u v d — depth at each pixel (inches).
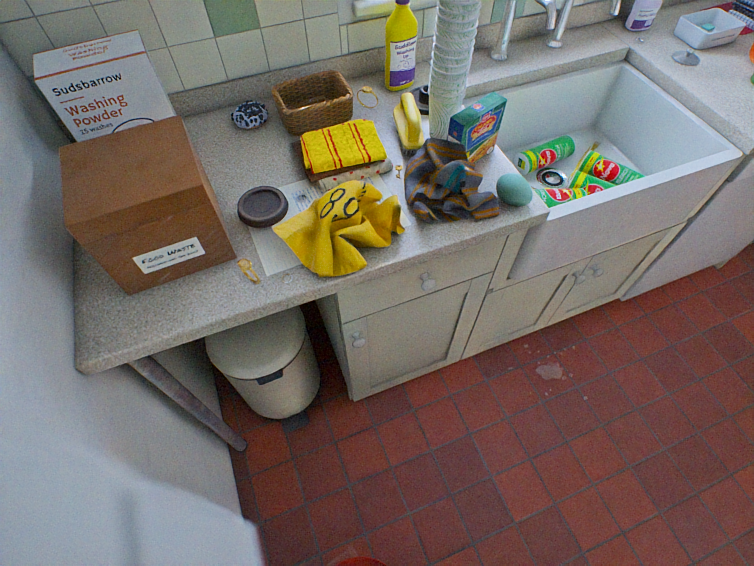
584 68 47.91
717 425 59.76
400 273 35.25
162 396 41.01
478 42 46.89
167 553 5.60
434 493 55.38
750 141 39.46
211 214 27.85
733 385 62.89
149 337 28.53
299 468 57.13
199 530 6.93
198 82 39.50
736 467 56.72
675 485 55.62
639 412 60.86
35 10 31.03
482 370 64.48
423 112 40.90
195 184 25.77
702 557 51.23
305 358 51.89
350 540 52.57
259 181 36.45
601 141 54.02
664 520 53.44
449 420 60.47
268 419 60.11
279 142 39.18
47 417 23.17
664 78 45.31
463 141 33.74
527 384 63.24
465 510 54.29
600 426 59.85
